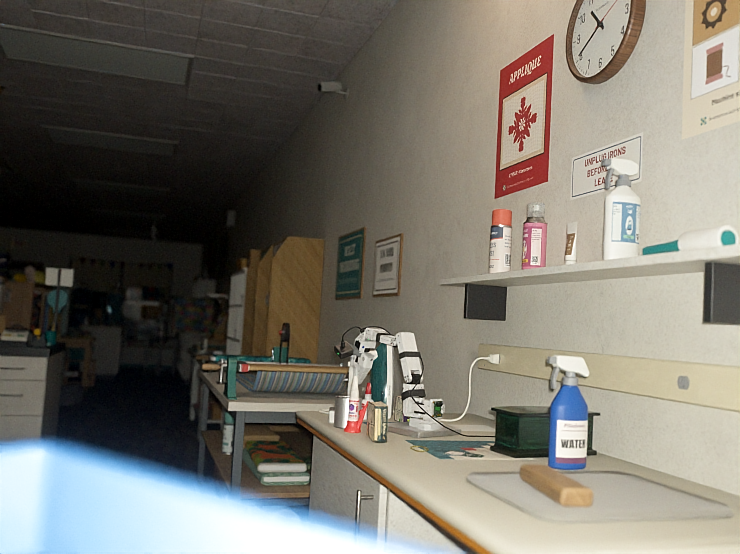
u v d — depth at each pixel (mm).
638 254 1597
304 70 4654
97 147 7183
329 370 2923
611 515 1084
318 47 4250
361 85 4159
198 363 7597
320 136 5123
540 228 1937
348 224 4207
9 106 5880
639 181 1696
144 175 8506
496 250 2129
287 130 6144
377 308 3558
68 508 409
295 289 4668
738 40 1434
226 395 2853
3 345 4483
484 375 2392
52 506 421
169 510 348
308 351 4676
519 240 2232
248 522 311
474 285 2245
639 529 1054
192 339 12185
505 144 2368
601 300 1805
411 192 3209
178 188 9256
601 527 1053
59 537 413
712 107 1488
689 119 1550
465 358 2543
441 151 2904
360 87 4177
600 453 1731
